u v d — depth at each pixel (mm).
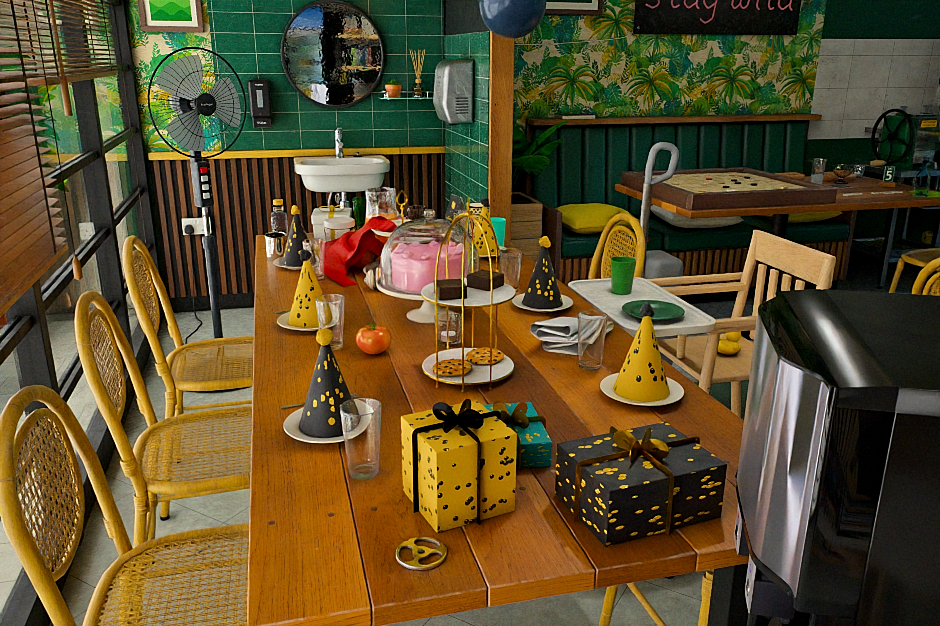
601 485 1077
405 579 1021
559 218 4201
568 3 4450
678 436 1212
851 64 5039
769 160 4957
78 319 1721
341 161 4285
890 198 3767
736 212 3492
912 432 697
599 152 4661
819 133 5136
